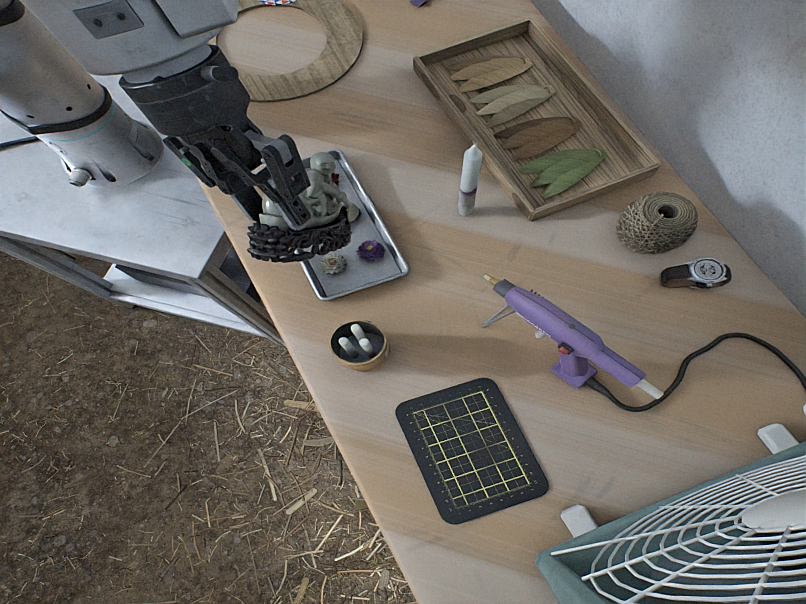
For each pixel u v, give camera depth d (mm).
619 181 801
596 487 687
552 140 841
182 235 919
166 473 1405
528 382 732
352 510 1368
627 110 967
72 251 954
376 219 803
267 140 433
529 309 620
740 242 889
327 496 1380
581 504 681
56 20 355
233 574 1325
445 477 691
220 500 1381
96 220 930
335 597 1305
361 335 682
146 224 927
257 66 916
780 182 762
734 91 751
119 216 932
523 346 749
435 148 858
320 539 1347
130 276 1396
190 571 1329
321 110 885
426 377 736
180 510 1374
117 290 1416
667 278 742
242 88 432
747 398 721
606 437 707
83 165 908
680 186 829
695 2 740
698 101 813
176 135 426
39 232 924
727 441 703
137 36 358
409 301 774
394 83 901
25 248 1142
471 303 771
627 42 883
